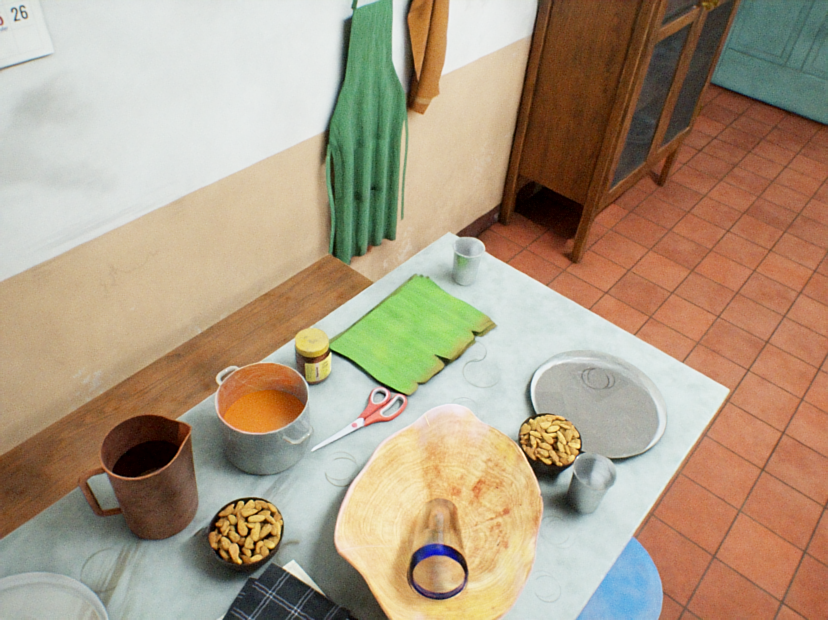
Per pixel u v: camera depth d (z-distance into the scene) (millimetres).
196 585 1072
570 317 1581
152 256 1661
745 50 4127
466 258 1565
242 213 1827
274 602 1050
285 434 1161
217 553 1071
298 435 1195
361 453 1271
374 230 2294
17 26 1172
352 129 1970
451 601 1029
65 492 1496
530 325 1552
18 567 1070
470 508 1177
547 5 2434
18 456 1549
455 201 2714
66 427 1614
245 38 1558
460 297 1600
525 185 3161
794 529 2094
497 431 1209
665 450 1332
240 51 1565
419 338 1481
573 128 2628
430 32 1985
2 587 1040
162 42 1405
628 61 2346
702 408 1416
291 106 1773
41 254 1428
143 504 1043
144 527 1089
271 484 1209
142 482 1005
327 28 1737
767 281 2956
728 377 2530
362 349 1447
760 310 2815
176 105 1504
